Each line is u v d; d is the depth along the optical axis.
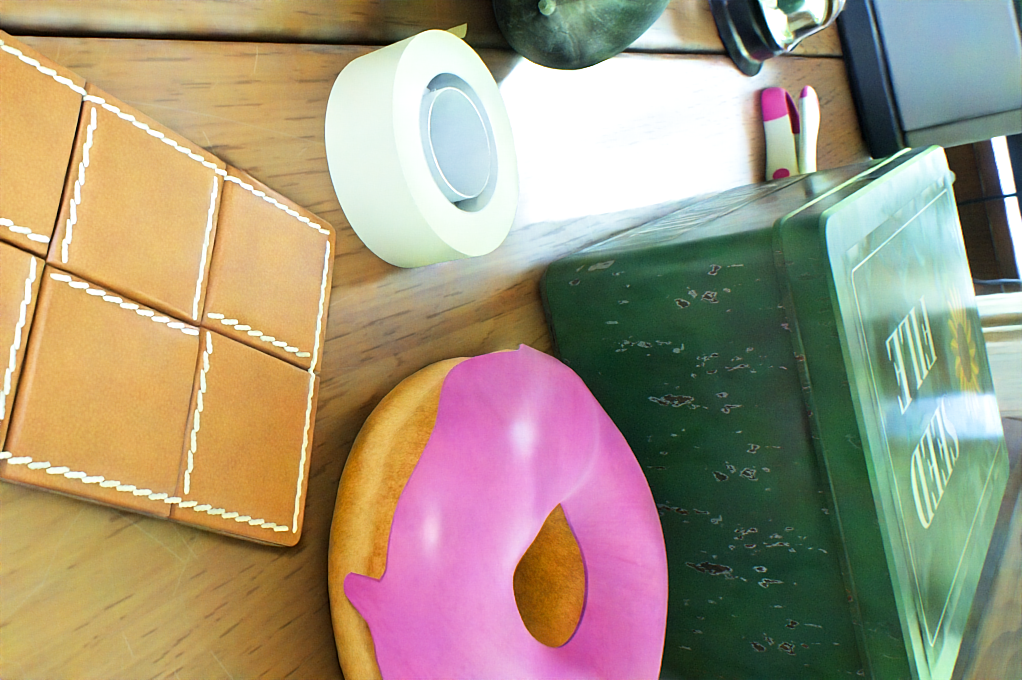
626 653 0.207
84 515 0.159
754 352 0.238
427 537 0.173
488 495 0.177
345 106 0.216
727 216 0.289
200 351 0.172
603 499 0.216
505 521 0.177
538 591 0.224
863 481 0.226
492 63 0.279
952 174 0.728
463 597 0.170
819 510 0.235
